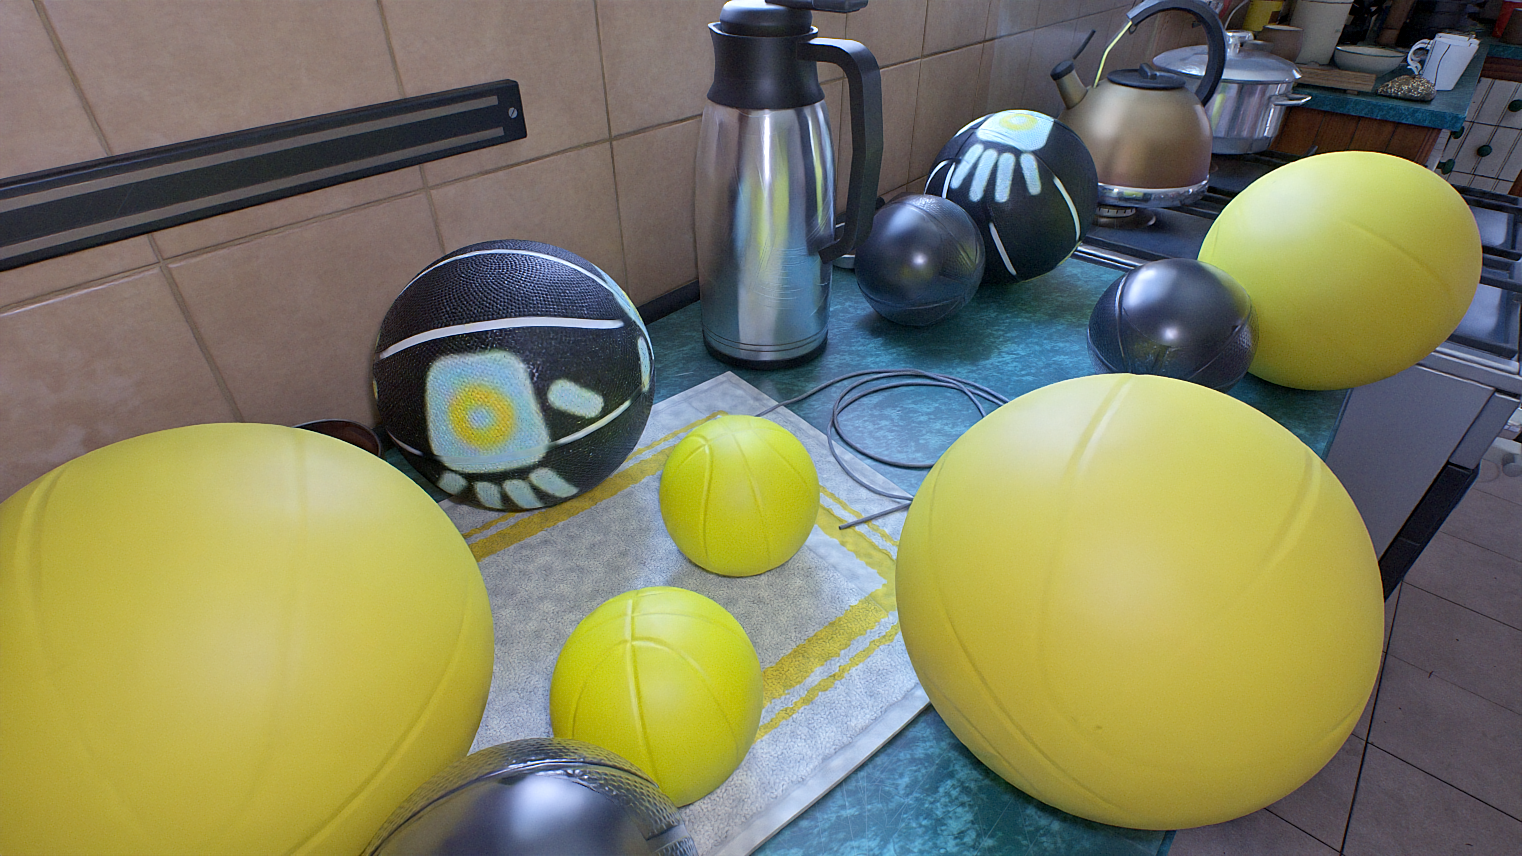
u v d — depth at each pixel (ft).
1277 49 6.070
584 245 2.224
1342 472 2.905
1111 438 0.924
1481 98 7.705
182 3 1.321
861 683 1.359
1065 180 2.355
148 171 1.336
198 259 1.495
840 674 1.374
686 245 2.552
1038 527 0.904
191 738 0.712
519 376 1.371
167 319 1.493
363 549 0.871
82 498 0.779
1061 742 0.890
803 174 1.930
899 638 1.440
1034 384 2.198
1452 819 4.052
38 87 1.221
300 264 1.646
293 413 1.762
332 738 0.789
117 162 1.302
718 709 1.031
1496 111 7.672
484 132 1.794
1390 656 4.935
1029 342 2.400
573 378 1.417
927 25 3.130
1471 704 4.635
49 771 0.675
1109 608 0.840
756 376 2.229
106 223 1.319
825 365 2.281
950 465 1.092
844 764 1.233
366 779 0.826
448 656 0.930
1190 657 0.811
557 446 1.443
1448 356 2.516
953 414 2.073
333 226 1.668
